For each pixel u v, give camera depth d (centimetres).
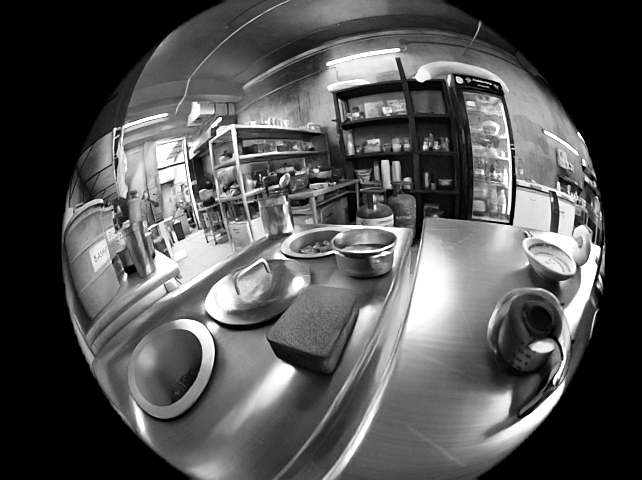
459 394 6.3
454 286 14.6
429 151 181.7
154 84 100.8
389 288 25.7
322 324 17.0
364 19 110.6
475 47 80.4
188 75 149.0
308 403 12.2
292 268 32.8
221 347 18.1
